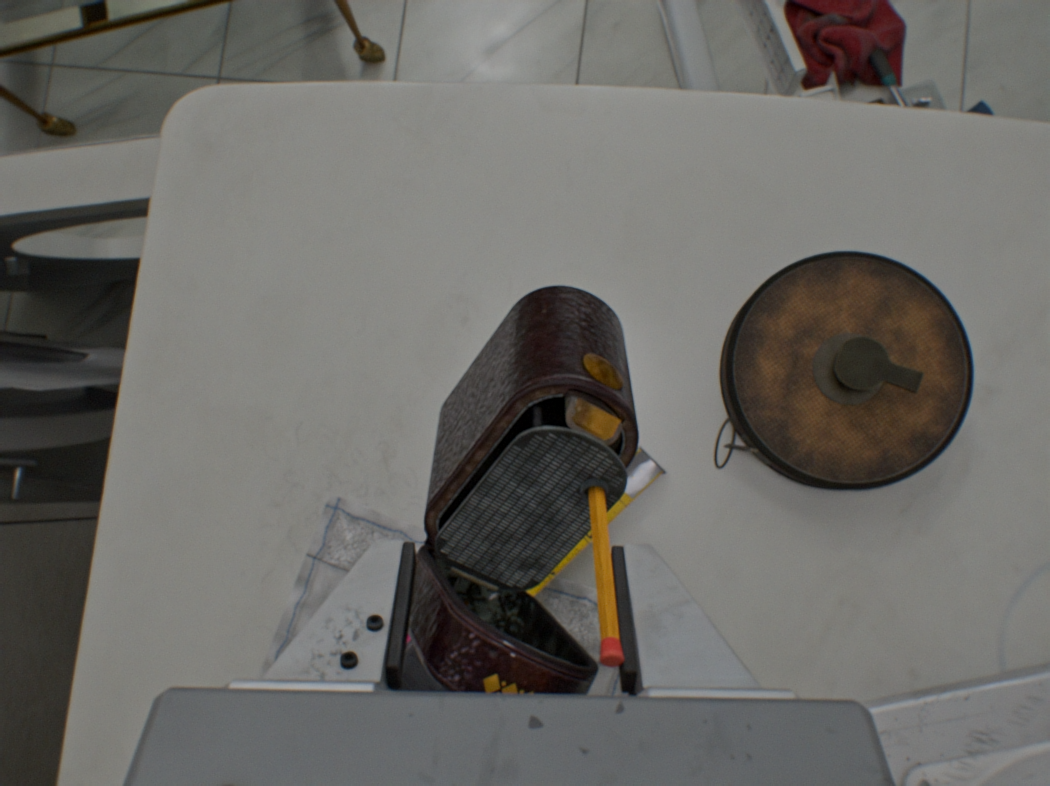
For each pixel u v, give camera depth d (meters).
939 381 0.418
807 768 0.091
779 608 0.435
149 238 0.482
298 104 0.482
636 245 0.459
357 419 0.462
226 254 0.477
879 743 0.094
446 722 0.095
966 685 0.414
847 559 0.435
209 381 0.471
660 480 0.446
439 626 0.138
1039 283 0.439
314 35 1.525
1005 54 1.421
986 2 1.431
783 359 0.425
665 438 0.448
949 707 0.408
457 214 0.468
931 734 0.407
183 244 0.480
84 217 0.823
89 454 1.486
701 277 0.454
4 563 0.870
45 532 0.932
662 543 0.443
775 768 0.091
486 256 0.465
